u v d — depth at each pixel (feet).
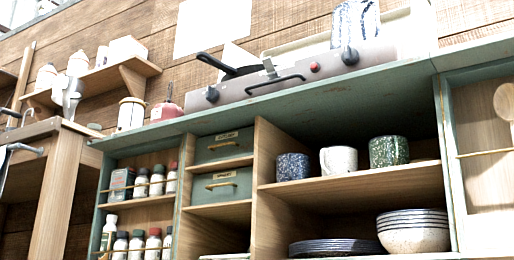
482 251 2.696
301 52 5.503
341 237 4.452
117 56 7.092
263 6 6.427
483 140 3.057
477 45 2.870
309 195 3.831
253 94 3.880
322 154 3.506
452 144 2.979
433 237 2.975
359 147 4.556
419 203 3.945
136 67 7.023
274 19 6.235
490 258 2.703
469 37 4.681
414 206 4.048
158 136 4.473
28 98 8.166
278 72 3.806
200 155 4.305
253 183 3.744
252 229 3.612
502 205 2.876
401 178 3.307
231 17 6.704
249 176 3.920
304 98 3.614
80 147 4.979
